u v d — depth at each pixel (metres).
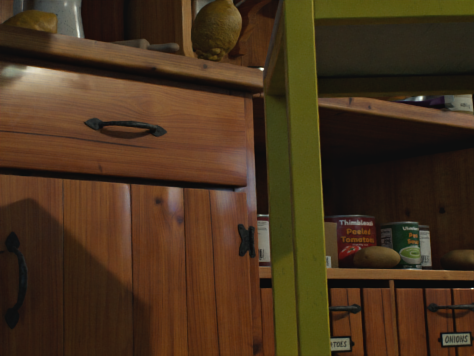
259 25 2.544
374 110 2.055
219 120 1.734
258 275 1.765
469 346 2.168
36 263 1.478
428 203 2.434
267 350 1.821
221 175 1.719
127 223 1.586
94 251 1.542
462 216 2.363
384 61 1.310
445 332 2.124
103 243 1.554
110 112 1.597
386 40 1.211
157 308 1.598
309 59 1.025
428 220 2.430
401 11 1.037
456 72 1.381
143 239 1.601
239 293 1.706
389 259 2.088
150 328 1.585
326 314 0.984
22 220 1.474
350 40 1.206
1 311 1.434
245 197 1.745
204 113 1.716
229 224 1.714
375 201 2.548
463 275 2.192
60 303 1.493
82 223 1.536
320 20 1.038
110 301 1.547
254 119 2.070
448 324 2.137
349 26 1.149
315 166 1.007
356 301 1.979
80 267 1.523
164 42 2.046
